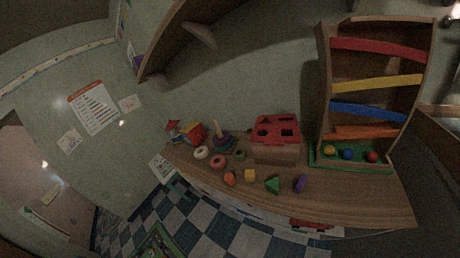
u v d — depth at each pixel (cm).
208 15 24.0
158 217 95.6
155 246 61.2
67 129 43.0
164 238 70.0
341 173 18.0
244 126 59.1
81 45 38.3
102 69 69.9
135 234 73.6
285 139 24.9
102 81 73.3
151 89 94.1
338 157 21.1
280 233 52.3
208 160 48.7
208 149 56.5
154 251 56.0
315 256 25.8
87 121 63.4
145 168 124.9
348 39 7.4
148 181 126.2
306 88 29.8
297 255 32.7
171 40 31.3
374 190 8.3
